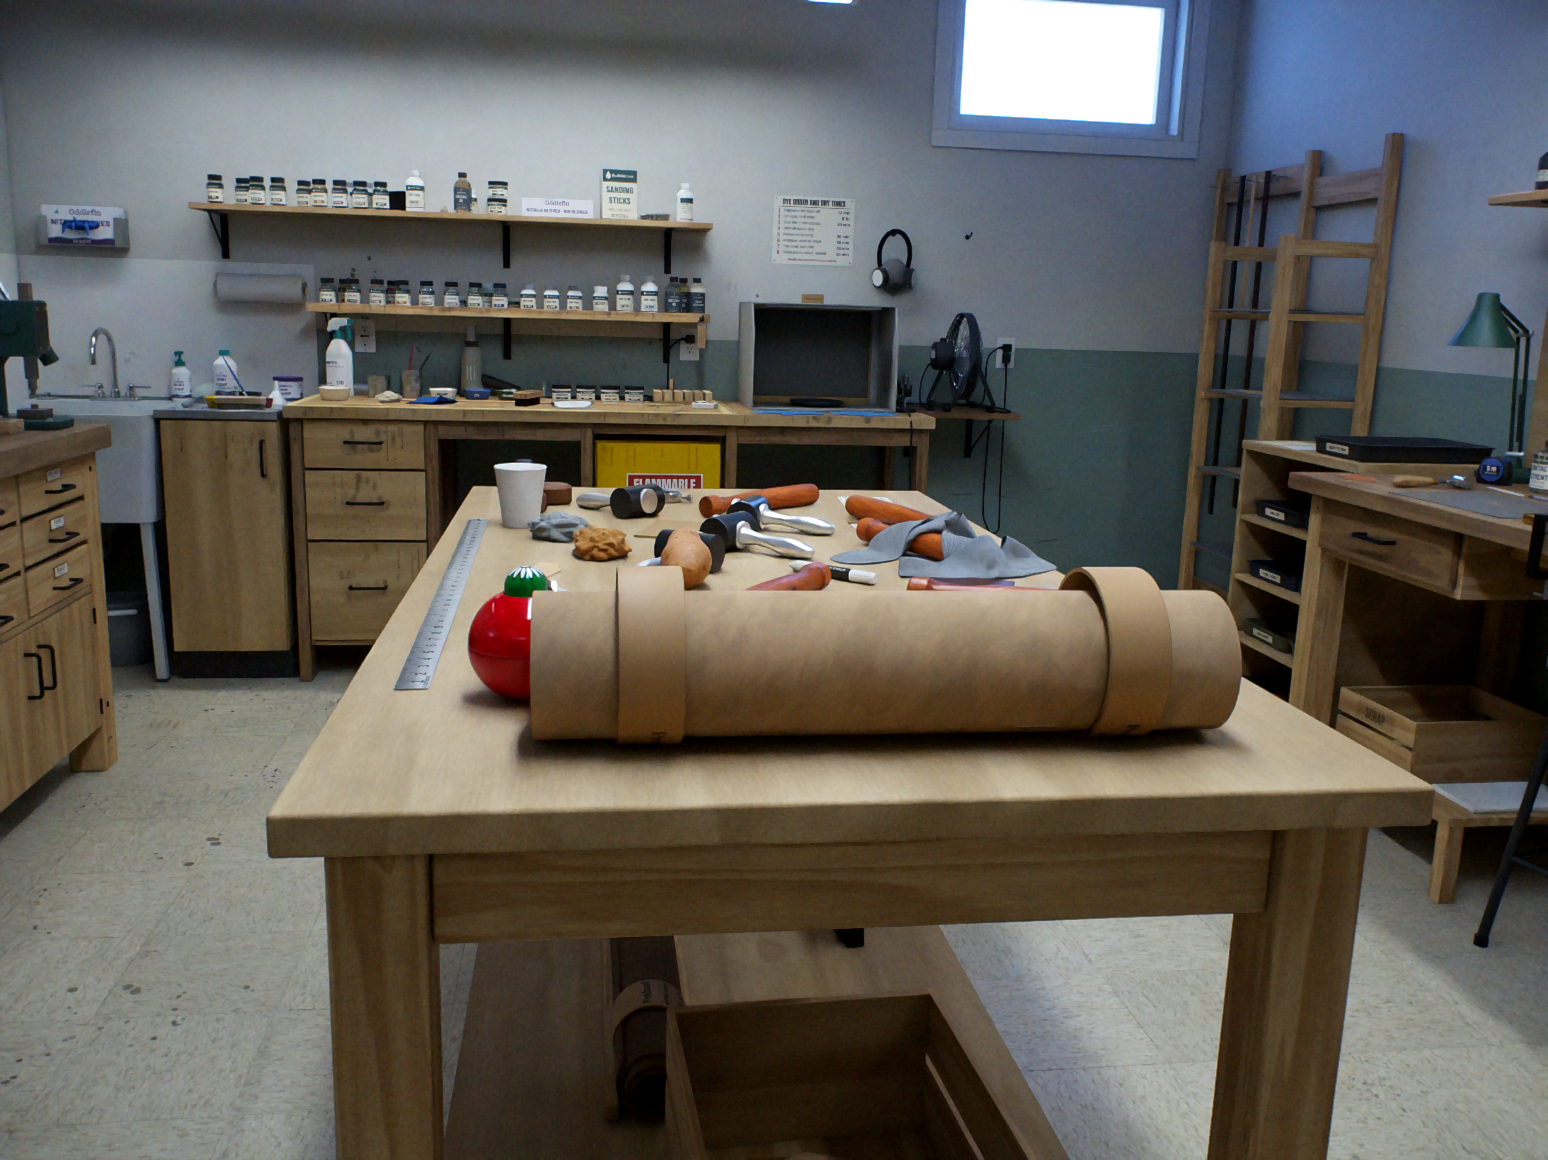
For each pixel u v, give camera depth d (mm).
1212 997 2438
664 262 4696
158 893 2727
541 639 967
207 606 4136
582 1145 1639
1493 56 3471
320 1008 2307
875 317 4672
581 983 2029
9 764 2835
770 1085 1623
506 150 4551
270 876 2822
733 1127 1625
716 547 1690
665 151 4627
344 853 877
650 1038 1709
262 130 4429
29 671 2936
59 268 4424
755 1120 1629
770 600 1017
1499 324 2878
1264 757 1041
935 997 1631
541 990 2005
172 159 4408
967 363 4666
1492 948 2666
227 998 2330
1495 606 3316
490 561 1725
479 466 4756
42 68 4298
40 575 2994
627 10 4515
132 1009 2285
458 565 1683
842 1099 1647
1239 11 4812
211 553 4105
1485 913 2661
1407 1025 2361
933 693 1008
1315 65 4322
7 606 2824
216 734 3715
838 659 994
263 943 2531
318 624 4207
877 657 998
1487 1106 2123
